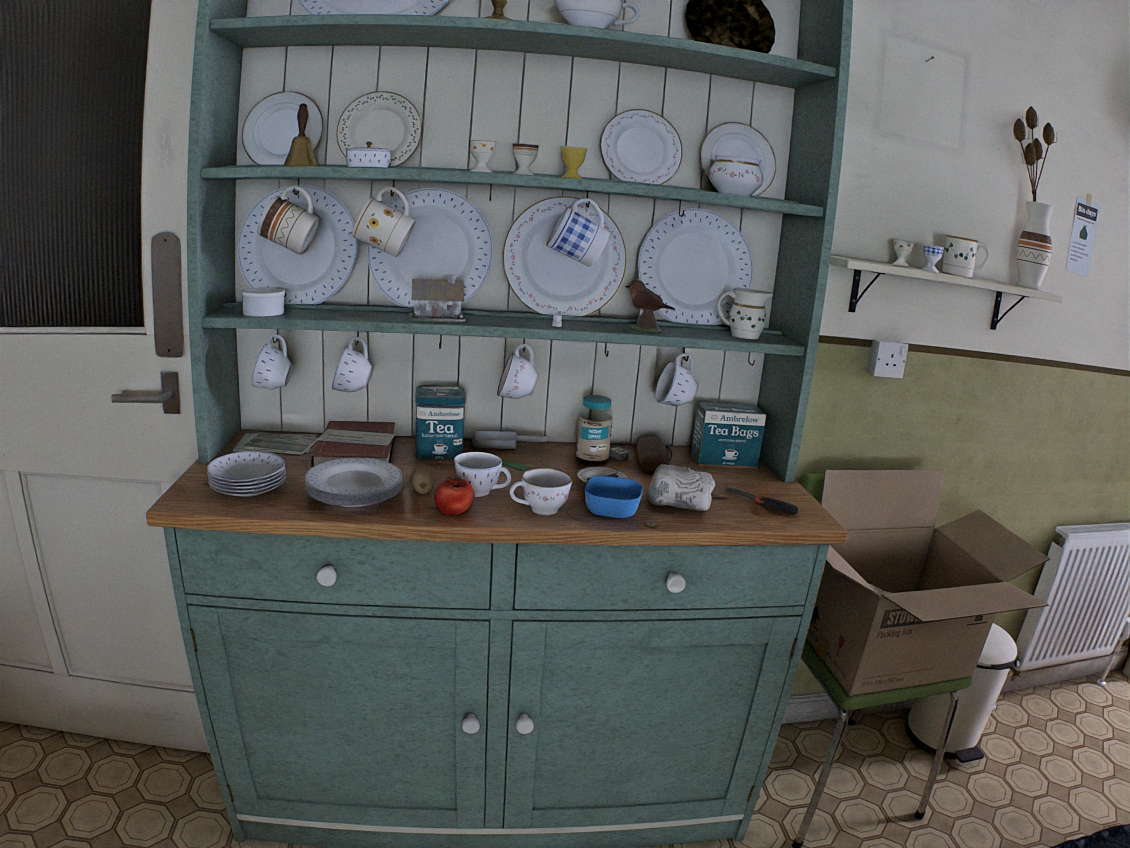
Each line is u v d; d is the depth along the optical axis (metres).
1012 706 2.011
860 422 1.702
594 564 1.238
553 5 1.299
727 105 1.400
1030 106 1.392
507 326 1.314
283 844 1.406
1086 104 1.495
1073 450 1.824
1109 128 1.522
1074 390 1.759
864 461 1.739
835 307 1.601
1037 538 1.907
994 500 1.836
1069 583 1.873
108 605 1.480
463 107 1.348
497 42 1.242
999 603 1.253
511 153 1.388
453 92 1.336
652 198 1.448
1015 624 2.009
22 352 1.262
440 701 1.308
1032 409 1.758
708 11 1.322
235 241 1.375
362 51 1.287
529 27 1.138
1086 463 1.847
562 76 1.349
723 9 1.325
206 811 1.450
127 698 1.553
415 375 1.511
